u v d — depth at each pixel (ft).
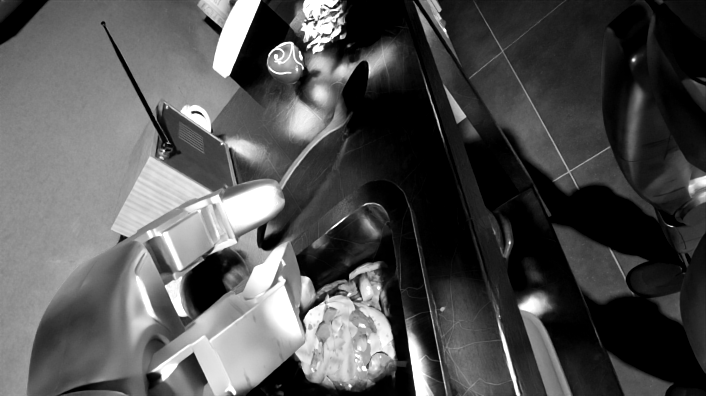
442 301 0.651
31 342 1.800
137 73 3.101
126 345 0.372
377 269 0.730
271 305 0.455
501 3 5.054
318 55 1.531
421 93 0.926
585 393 2.176
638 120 1.263
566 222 3.292
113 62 2.943
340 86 1.269
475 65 4.954
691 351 2.337
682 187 1.599
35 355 0.355
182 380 0.407
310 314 0.594
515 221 2.960
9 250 1.880
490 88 4.595
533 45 4.354
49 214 2.116
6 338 1.721
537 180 3.658
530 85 4.164
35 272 1.940
